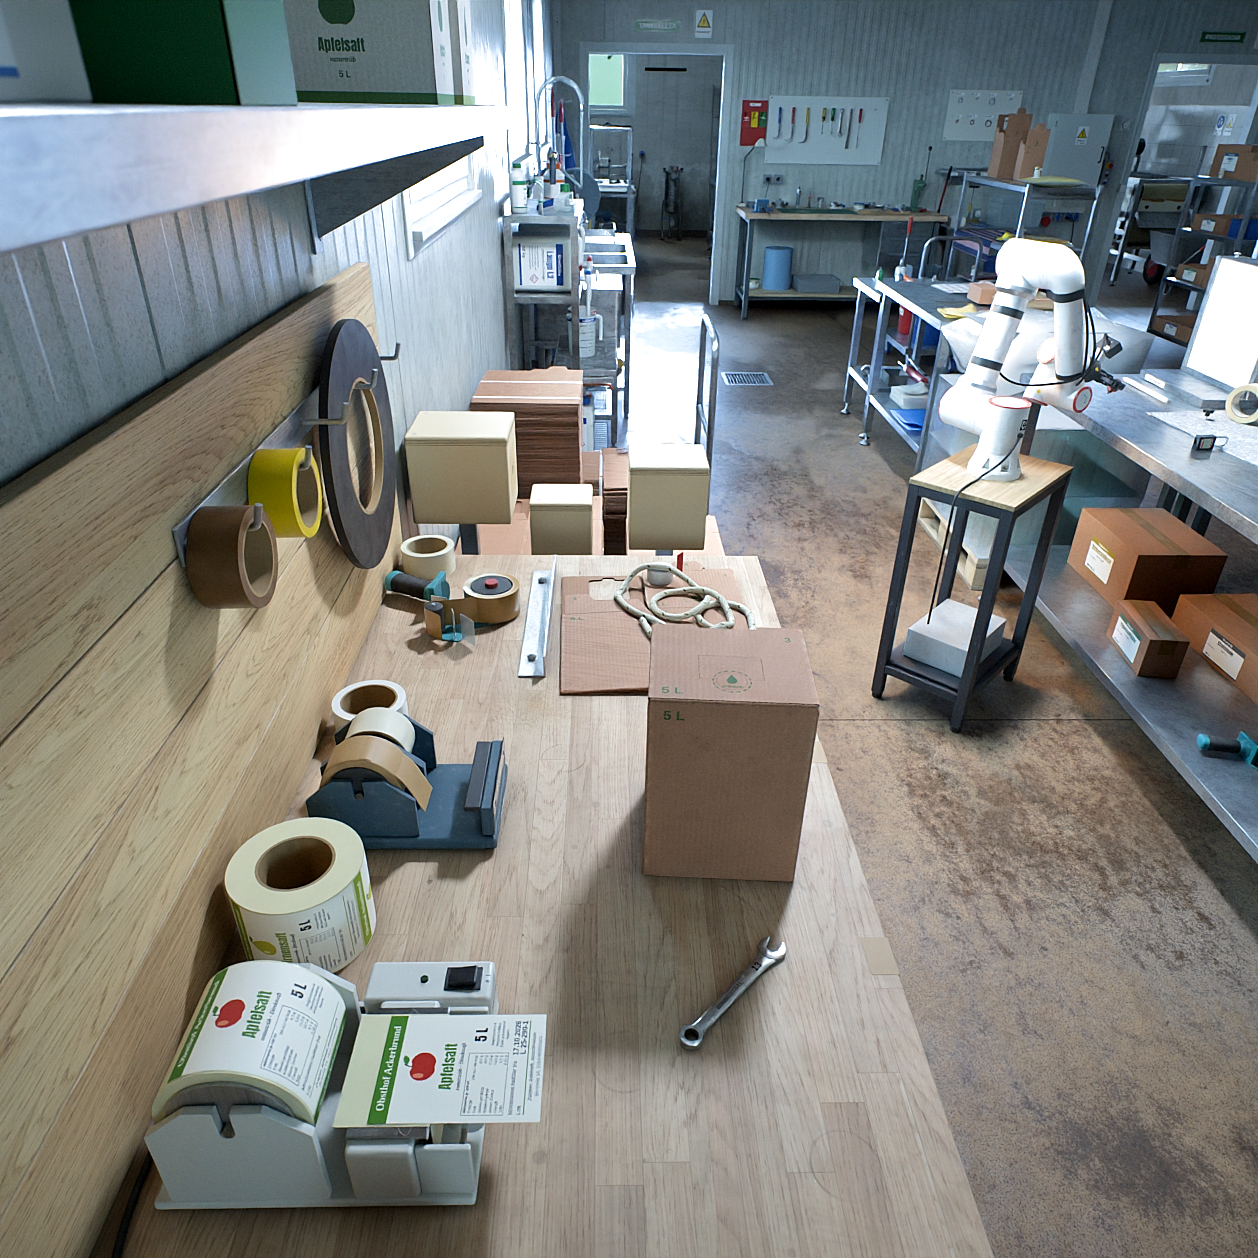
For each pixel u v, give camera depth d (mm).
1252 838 2107
